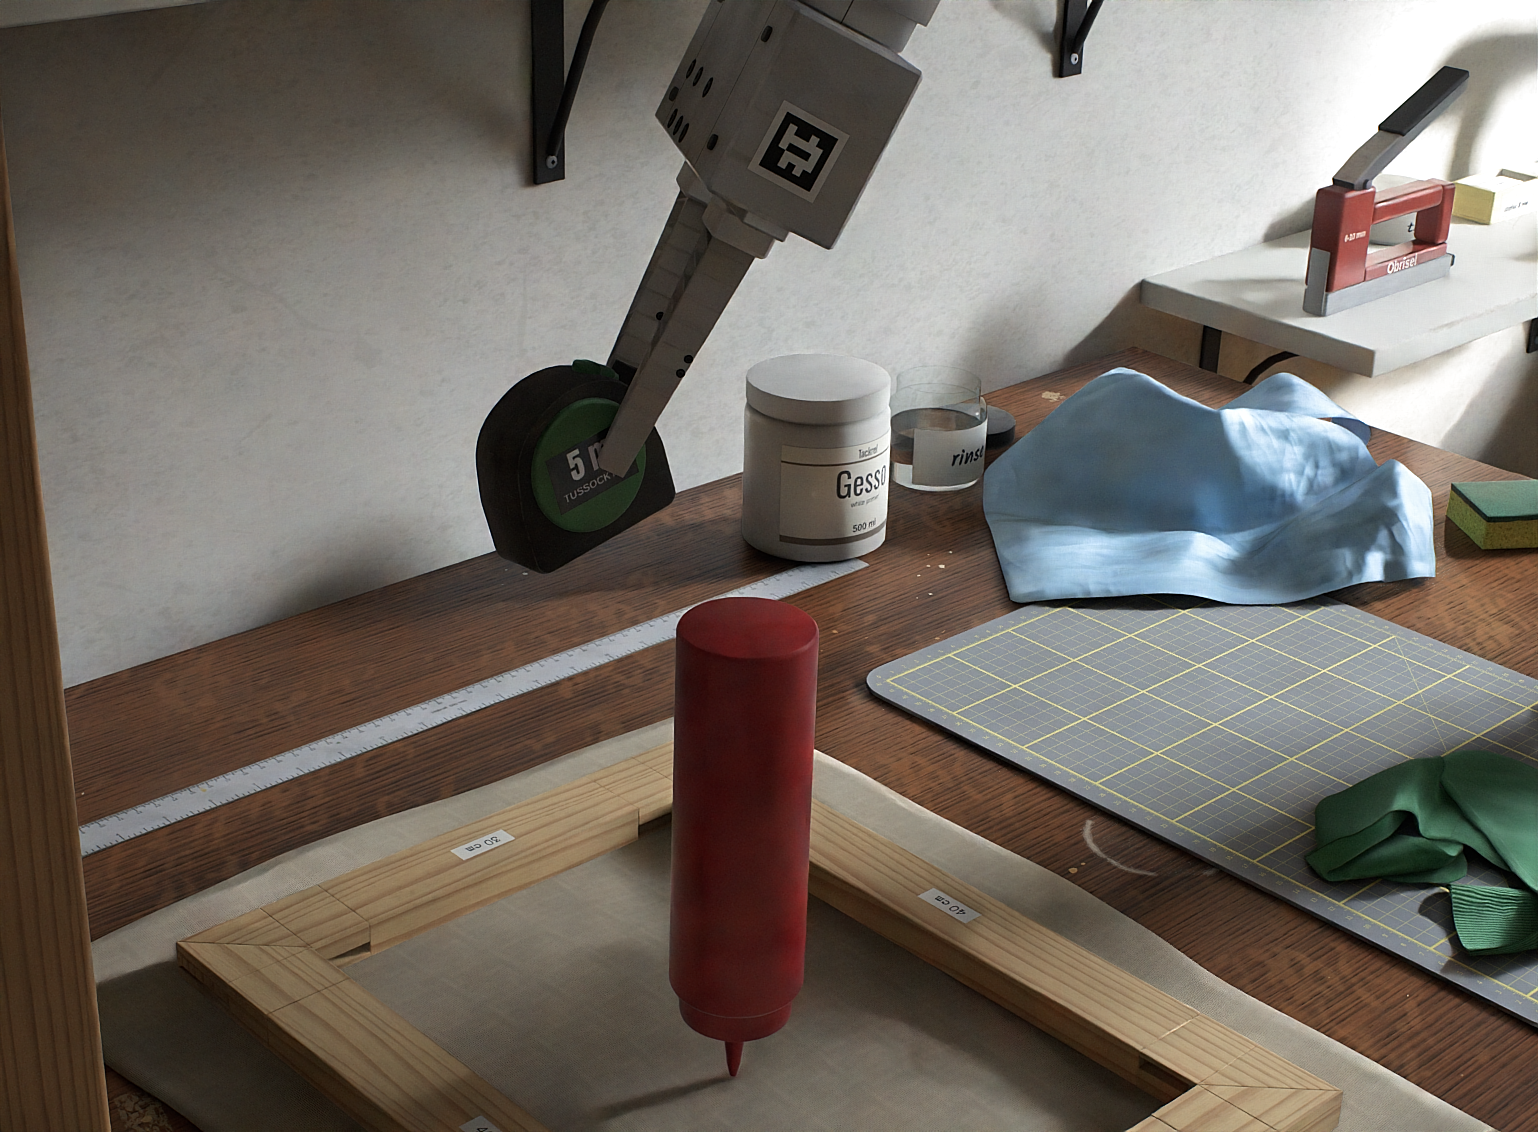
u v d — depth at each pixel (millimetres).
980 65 1683
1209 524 1534
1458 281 1914
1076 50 1736
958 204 1716
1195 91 1864
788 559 1478
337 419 1400
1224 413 1524
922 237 1701
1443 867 1164
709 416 1612
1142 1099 997
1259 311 1827
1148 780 1238
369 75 1337
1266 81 1925
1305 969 1090
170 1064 996
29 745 610
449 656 1346
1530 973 1088
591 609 1407
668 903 1120
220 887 1113
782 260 1611
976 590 1449
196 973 1041
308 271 1352
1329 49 1971
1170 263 1917
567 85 1402
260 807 1189
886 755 1259
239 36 1272
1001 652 1367
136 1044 1008
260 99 1294
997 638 1384
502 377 1476
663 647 1365
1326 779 1245
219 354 1329
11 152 1205
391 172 1368
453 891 1095
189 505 1349
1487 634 1417
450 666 1335
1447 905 1138
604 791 1177
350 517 1430
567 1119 972
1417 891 1149
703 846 927
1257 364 2052
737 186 861
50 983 639
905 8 887
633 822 1164
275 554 1401
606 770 1196
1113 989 1037
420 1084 960
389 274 1391
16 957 628
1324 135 2007
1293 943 1109
